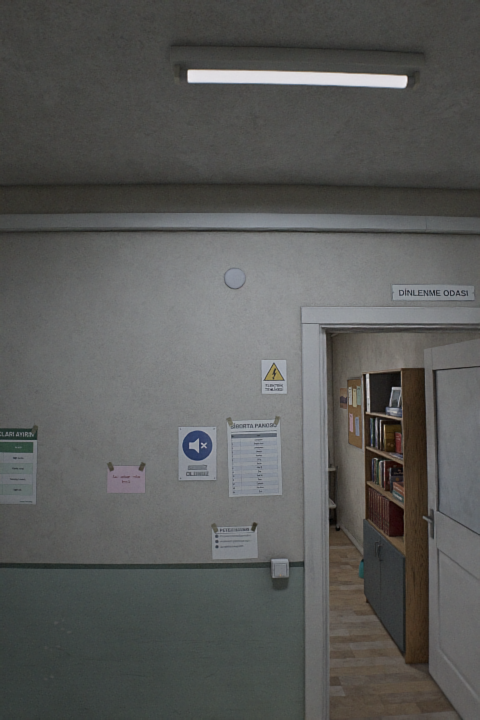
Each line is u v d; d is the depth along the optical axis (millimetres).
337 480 5731
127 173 1744
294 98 1285
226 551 1734
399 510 3345
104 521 1730
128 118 1376
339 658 2953
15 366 1766
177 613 1711
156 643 1699
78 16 972
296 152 1595
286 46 1078
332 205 1857
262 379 1790
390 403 3559
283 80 1096
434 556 2729
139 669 1689
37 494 1730
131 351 1785
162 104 1309
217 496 1751
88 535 1724
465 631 2338
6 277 1792
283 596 1728
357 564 4585
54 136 1467
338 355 6004
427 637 2882
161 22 997
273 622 1719
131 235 1821
